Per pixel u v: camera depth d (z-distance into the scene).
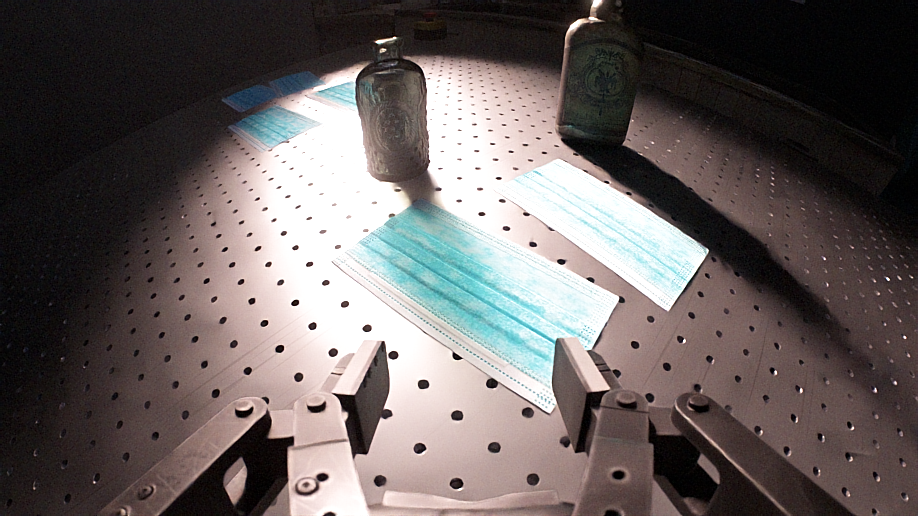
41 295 0.210
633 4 1.883
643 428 0.063
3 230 0.303
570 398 0.096
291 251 0.252
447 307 0.214
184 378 0.170
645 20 1.899
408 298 0.219
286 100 0.524
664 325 0.200
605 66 0.299
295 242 0.259
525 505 0.050
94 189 0.364
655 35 0.992
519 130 0.396
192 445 0.056
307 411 0.074
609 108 0.331
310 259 0.245
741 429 0.055
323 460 0.053
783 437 0.134
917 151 0.861
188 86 1.138
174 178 0.359
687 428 0.063
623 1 0.256
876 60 0.986
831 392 0.147
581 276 0.232
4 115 0.604
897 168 0.361
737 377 0.169
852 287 0.212
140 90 0.979
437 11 0.979
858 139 0.400
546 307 0.211
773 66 1.455
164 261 0.245
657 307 0.211
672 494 0.063
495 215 0.279
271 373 0.179
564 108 0.347
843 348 0.168
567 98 0.338
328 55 0.791
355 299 0.220
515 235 0.262
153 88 1.019
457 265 0.238
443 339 0.198
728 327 0.194
